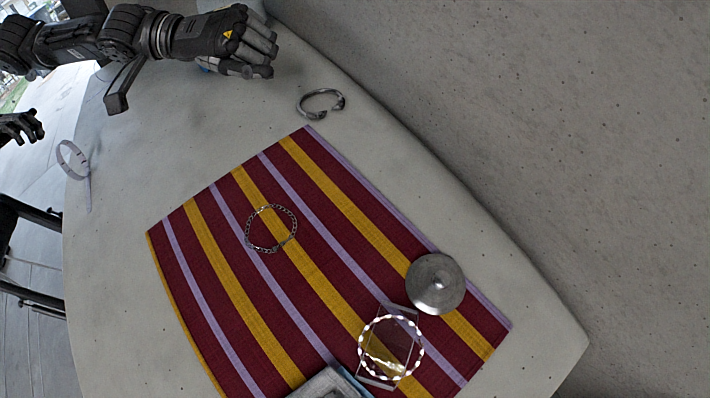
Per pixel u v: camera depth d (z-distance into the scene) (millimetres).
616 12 106
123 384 198
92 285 250
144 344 225
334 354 235
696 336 119
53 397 589
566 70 167
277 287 266
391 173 345
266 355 231
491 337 243
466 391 220
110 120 409
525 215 290
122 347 219
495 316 254
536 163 243
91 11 491
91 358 204
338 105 394
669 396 148
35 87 2077
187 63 495
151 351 223
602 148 171
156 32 220
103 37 192
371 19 338
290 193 323
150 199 318
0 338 632
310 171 340
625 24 106
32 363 636
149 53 233
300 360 231
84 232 286
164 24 219
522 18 173
